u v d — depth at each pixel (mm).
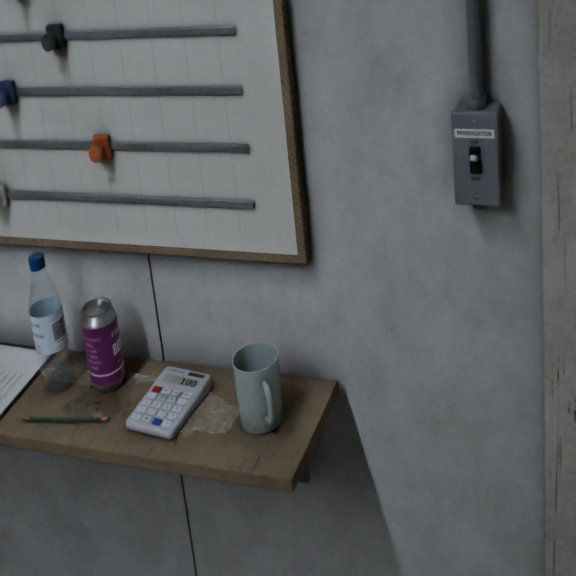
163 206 1914
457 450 1892
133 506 2236
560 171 1632
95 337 1949
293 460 1760
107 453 1855
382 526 2012
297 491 2058
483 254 1744
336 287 1869
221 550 2186
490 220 1719
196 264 1962
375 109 1727
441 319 1814
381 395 1912
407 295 1822
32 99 1940
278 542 2121
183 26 1775
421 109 1697
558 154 1624
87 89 1882
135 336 2074
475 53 1601
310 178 1814
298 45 1738
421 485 1947
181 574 2253
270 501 2092
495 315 1774
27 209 2033
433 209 1749
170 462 1807
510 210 1700
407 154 1733
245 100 1780
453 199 1730
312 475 2032
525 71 1613
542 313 1741
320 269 1868
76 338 2133
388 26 1670
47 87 1916
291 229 1833
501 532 1918
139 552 2277
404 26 1660
